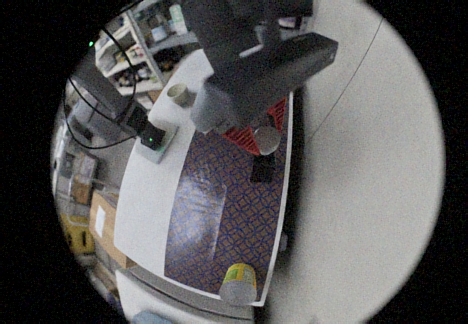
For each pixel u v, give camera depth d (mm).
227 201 363
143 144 384
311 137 493
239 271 256
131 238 318
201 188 375
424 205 53
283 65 64
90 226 449
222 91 61
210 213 353
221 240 329
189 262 306
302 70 76
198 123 133
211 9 60
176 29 589
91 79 123
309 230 356
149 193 371
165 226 339
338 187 261
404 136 96
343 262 165
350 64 212
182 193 371
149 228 334
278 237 330
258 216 349
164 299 266
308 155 501
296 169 644
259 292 275
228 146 414
